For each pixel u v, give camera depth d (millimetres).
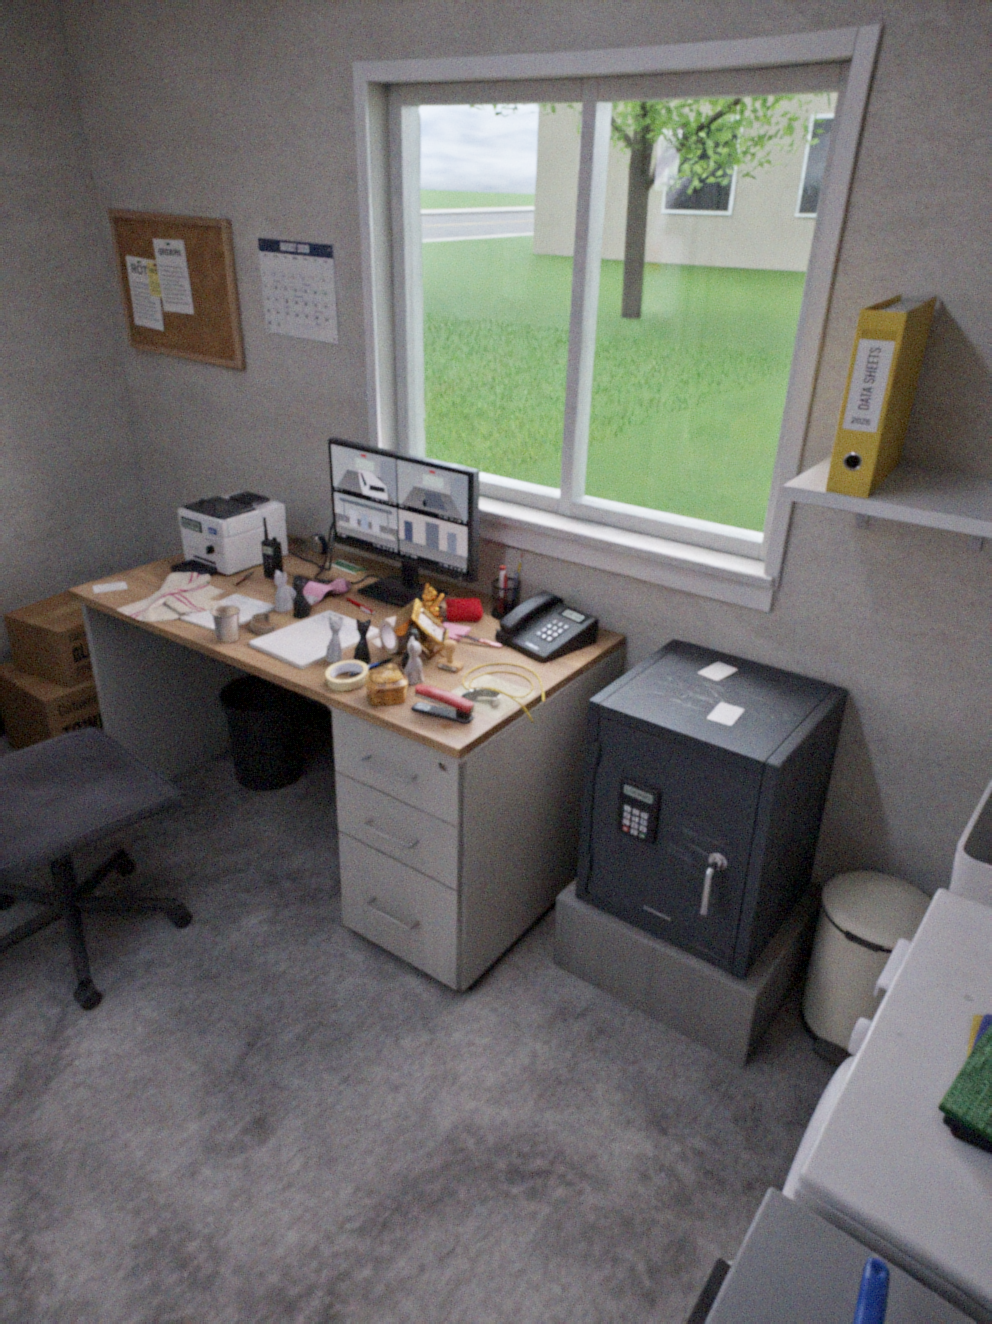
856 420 1764
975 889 1578
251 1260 1856
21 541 3346
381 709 2196
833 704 2178
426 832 2229
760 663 2353
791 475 2156
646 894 2276
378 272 2673
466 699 2153
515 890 2460
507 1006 2395
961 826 2225
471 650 2479
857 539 2134
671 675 2287
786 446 2140
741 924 2137
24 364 3194
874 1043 1246
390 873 2366
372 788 2295
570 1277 1835
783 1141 2092
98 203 3243
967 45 1749
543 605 2544
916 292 1907
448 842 2194
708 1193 1984
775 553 2240
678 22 2000
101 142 3131
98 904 2549
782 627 2309
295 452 3104
